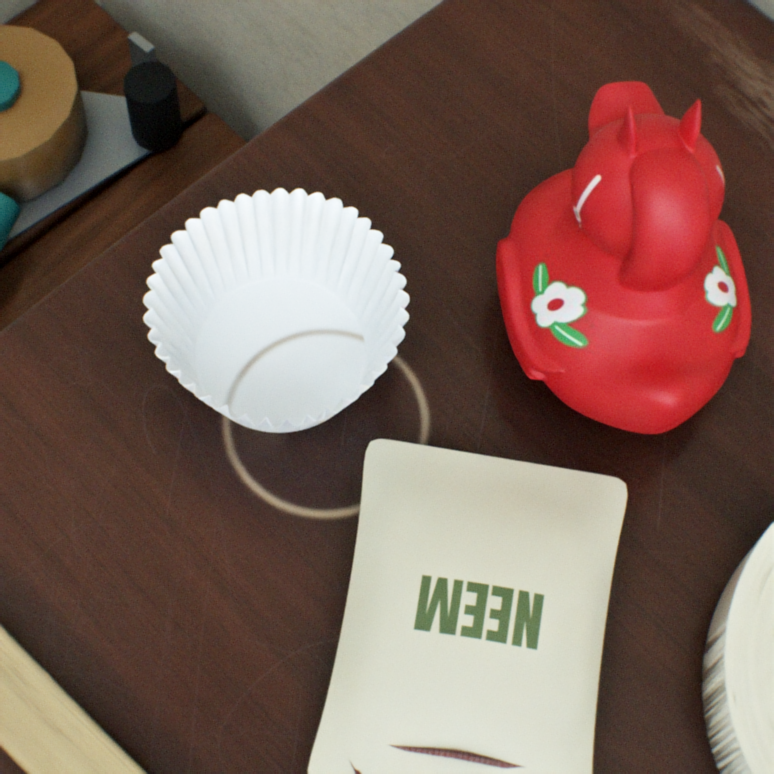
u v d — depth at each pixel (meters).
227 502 0.423
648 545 0.423
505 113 0.481
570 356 0.409
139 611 0.409
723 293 0.415
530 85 0.486
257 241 0.439
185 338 0.435
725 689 0.381
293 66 0.876
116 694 0.399
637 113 0.401
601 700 0.404
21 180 0.872
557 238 0.414
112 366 0.439
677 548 0.423
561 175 0.431
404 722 0.381
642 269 0.381
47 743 0.383
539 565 0.398
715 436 0.437
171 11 0.963
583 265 0.404
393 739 0.381
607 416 0.410
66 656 0.402
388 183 0.468
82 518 0.419
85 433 0.430
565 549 0.402
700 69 0.493
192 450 0.429
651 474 0.432
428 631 0.388
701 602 0.416
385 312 0.430
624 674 0.407
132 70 0.874
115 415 0.432
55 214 0.897
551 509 0.409
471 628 0.388
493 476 0.415
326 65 0.842
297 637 0.408
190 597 0.411
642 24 0.499
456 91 0.484
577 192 0.388
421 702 0.382
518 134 0.478
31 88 0.870
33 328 0.443
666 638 0.412
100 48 0.949
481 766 0.380
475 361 0.444
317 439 0.432
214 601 0.411
